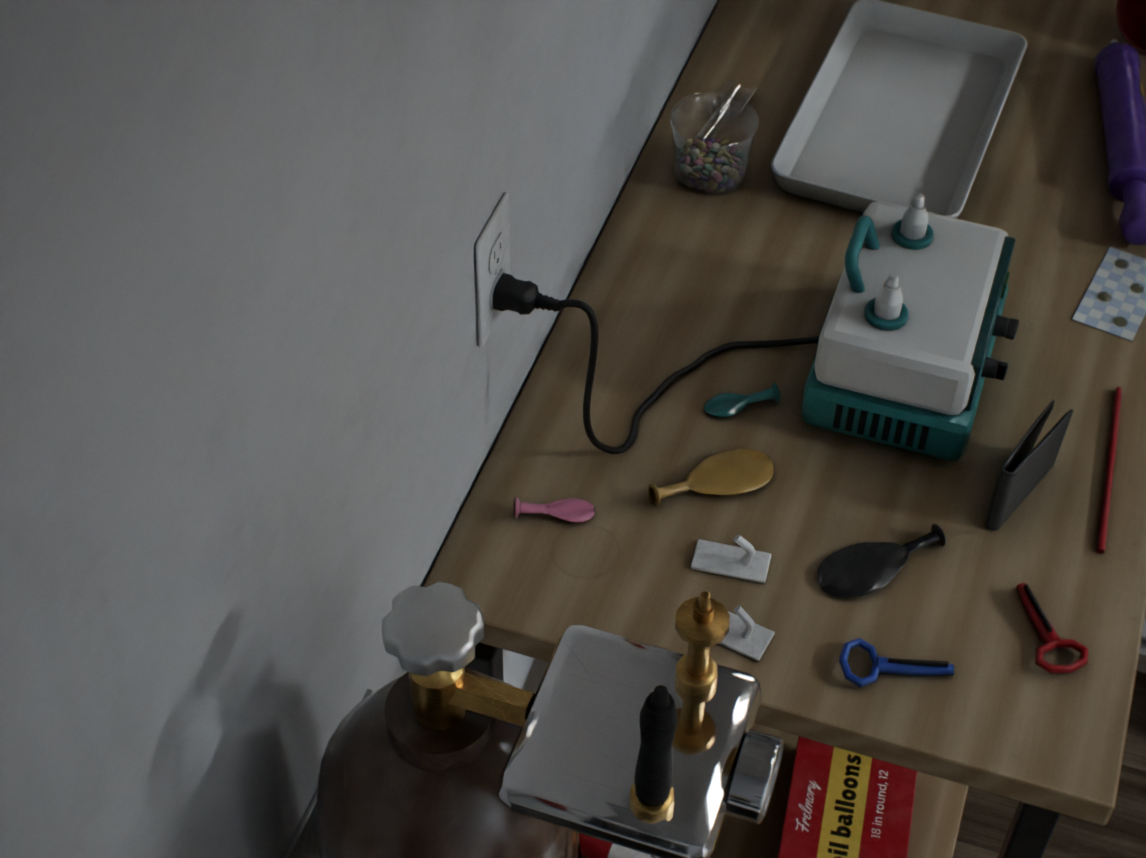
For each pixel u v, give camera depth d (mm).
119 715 967
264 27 923
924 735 1380
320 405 1143
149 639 980
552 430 1592
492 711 1054
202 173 897
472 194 1341
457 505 1524
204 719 1089
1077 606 1466
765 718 1409
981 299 1541
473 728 1081
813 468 1565
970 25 1970
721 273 1734
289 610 1186
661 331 1678
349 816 1109
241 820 1200
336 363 1152
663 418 1603
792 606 1463
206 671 1072
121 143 811
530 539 1508
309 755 1306
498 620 1450
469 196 1335
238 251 963
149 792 1035
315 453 1157
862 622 1453
